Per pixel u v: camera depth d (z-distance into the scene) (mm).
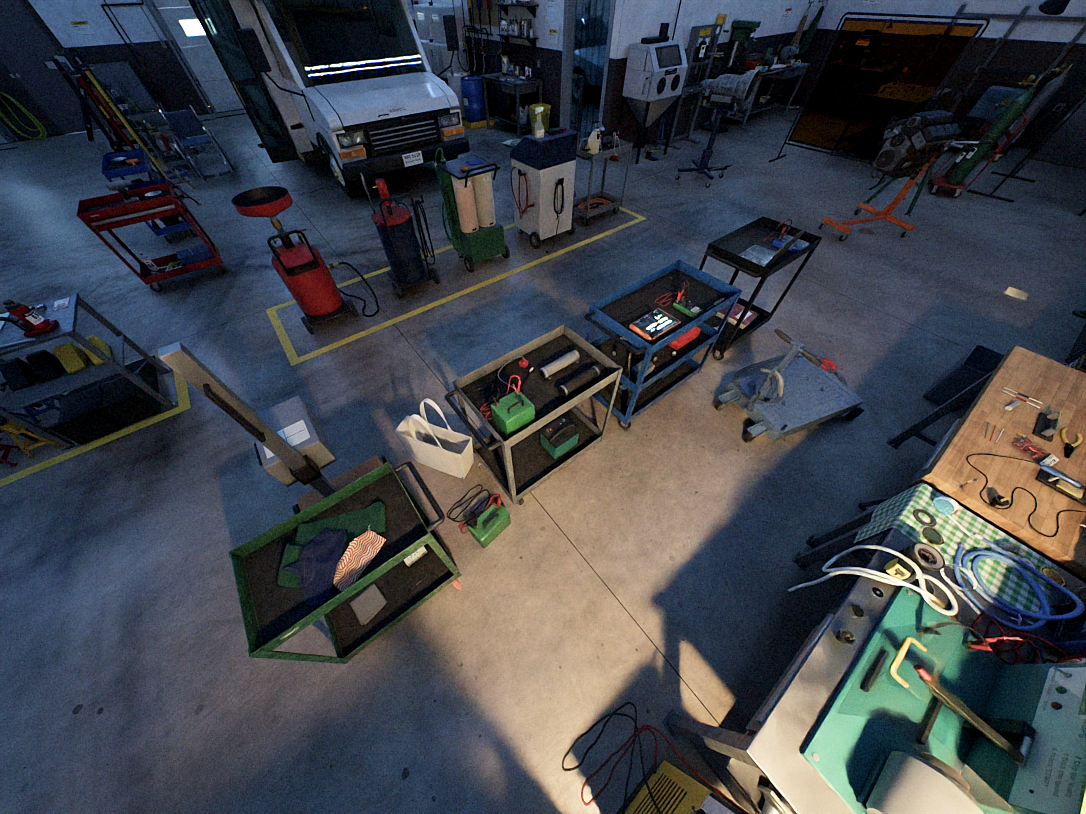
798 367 2832
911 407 2785
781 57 7539
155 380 3039
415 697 1704
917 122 3671
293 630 1200
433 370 3112
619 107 6151
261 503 2343
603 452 2559
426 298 3807
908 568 1147
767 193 5470
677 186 5693
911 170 4038
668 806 1185
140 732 1638
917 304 3630
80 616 1940
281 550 1405
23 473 2509
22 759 1586
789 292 3793
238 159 6813
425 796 1498
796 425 2467
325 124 4550
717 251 2622
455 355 3231
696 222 4873
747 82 4690
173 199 3542
